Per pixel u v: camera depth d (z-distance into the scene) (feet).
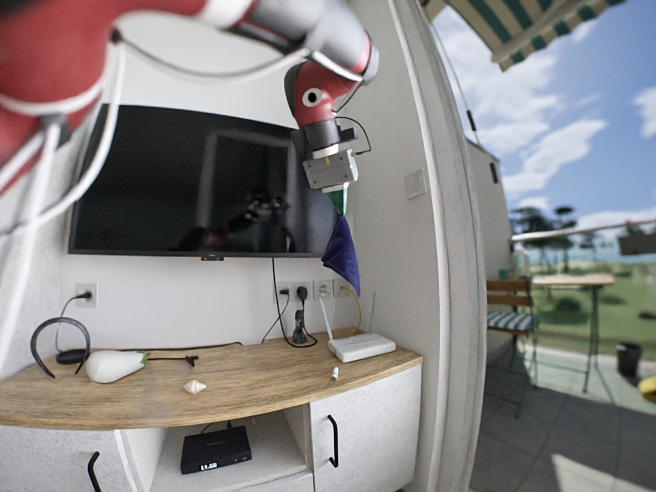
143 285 1.882
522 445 1.996
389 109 2.407
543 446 1.840
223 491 0.970
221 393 1.222
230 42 2.573
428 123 2.046
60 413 0.632
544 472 1.464
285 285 2.580
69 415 0.648
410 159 2.119
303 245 2.379
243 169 2.162
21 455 0.413
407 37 2.213
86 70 0.294
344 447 1.344
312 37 0.535
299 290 2.605
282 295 2.595
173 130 1.847
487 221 5.306
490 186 5.740
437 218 1.874
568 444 1.689
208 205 1.964
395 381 1.627
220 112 2.446
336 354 1.877
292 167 2.426
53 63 0.211
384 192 2.520
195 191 1.916
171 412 0.939
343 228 1.671
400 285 2.232
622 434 1.374
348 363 1.756
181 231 1.823
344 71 0.775
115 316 1.699
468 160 1.836
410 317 2.071
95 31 0.231
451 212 1.847
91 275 1.625
